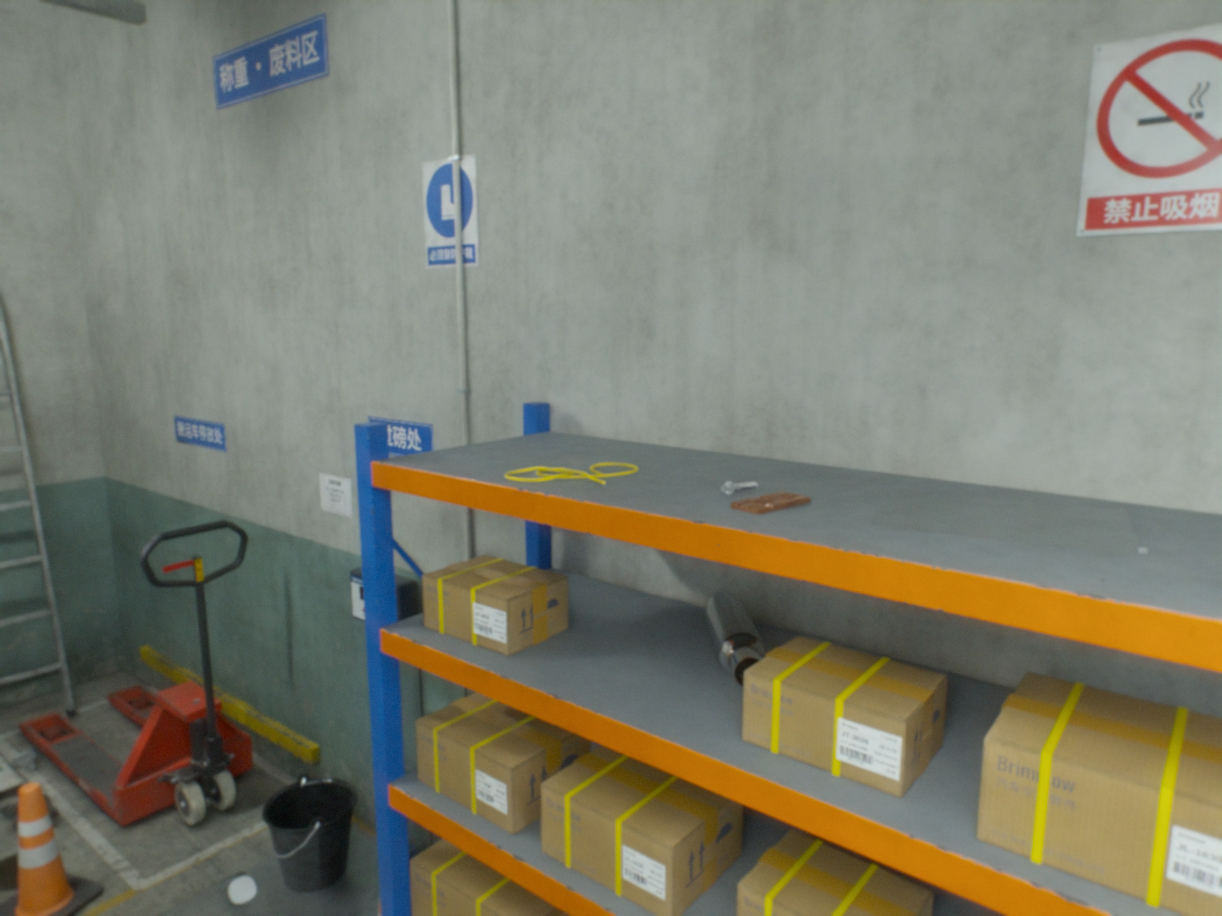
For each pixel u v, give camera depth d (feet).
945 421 5.536
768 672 4.578
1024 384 5.201
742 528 4.209
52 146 13.882
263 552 11.699
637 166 6.813
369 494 6.167
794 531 4.151
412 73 8.379
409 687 9.890
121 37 12.283
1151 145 4.614
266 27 9.889
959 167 5.267
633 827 5.164
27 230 13.735
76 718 13.795
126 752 12.732
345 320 9.690
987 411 5.361
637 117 6.748
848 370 5.913
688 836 5.093
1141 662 5.003
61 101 13.913
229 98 10.602
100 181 13.438
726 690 5.294
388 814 6.614
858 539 4.005
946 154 5.305
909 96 5.398
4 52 13.237
